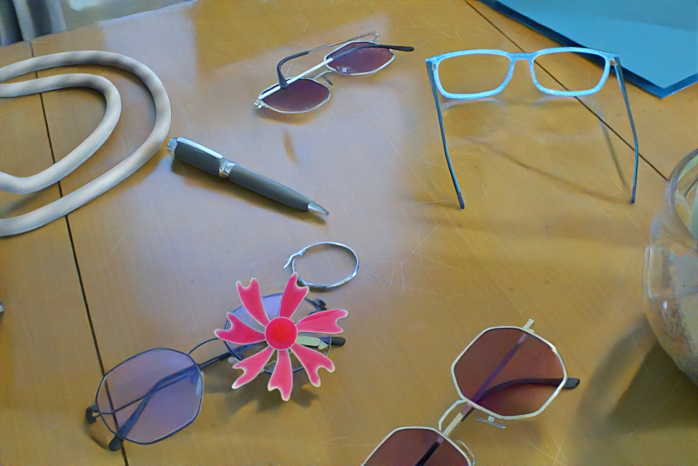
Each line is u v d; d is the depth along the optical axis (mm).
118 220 594
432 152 637
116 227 589
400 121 669
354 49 733
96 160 649
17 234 588
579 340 495
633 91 689
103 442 455
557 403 462
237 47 769
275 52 758
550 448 440
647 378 471
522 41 755
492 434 449
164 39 788
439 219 580
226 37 784
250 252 564
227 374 488
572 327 503
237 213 594
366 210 590
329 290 535
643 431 444
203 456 446
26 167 648
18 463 445
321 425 459
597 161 621
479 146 640
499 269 542
